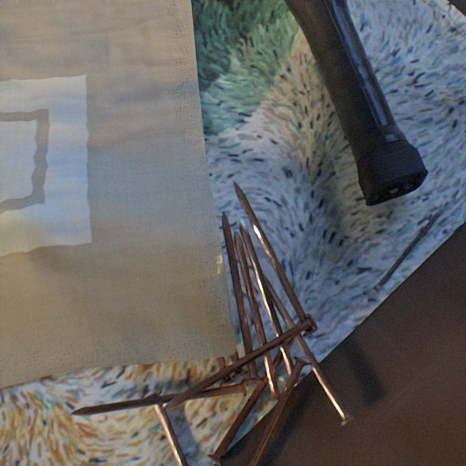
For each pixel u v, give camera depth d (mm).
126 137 504
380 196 502
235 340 476
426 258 494
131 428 460
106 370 469
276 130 516
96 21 534
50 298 462
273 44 534
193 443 458
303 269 490
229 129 515
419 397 470
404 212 502
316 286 487
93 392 465
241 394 467
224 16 539
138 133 507
